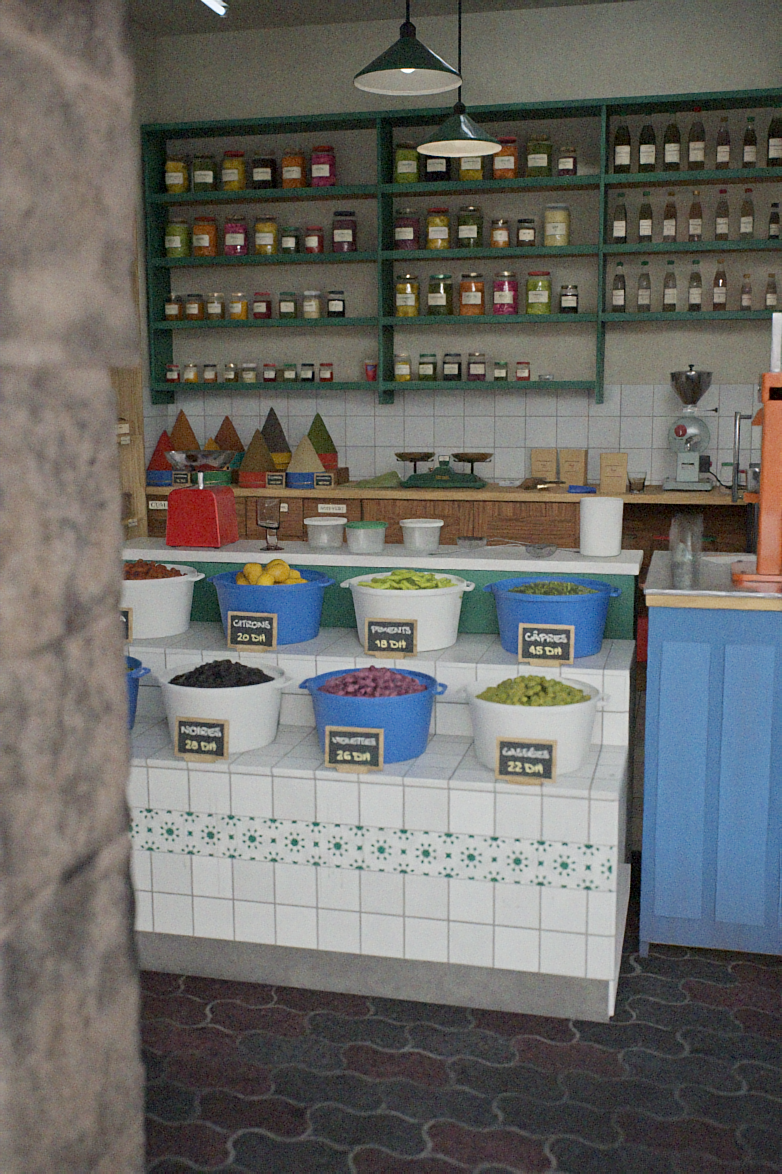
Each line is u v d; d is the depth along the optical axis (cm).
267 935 283.4
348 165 600.7
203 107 613.1
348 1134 228.8
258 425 631.4
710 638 280.7
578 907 264.8
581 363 589.2
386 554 339.8
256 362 626.9
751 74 552.4
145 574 330.4
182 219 606.9
